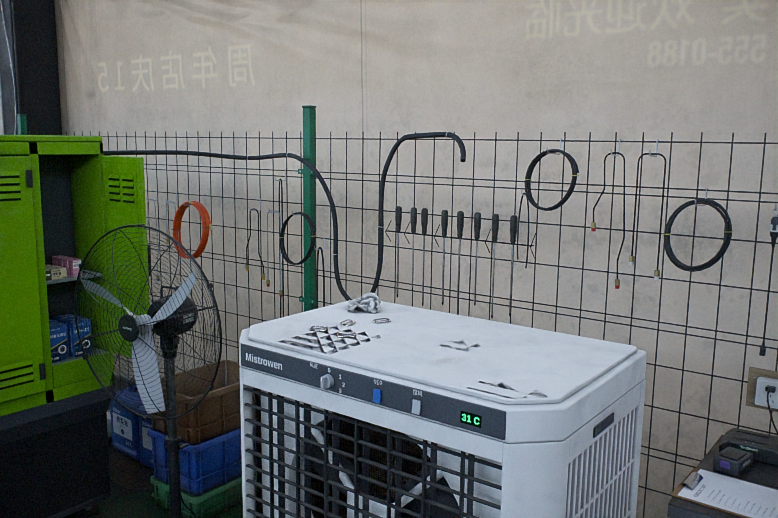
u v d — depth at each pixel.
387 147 3.713
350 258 3.955
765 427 2.789
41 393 3.096
